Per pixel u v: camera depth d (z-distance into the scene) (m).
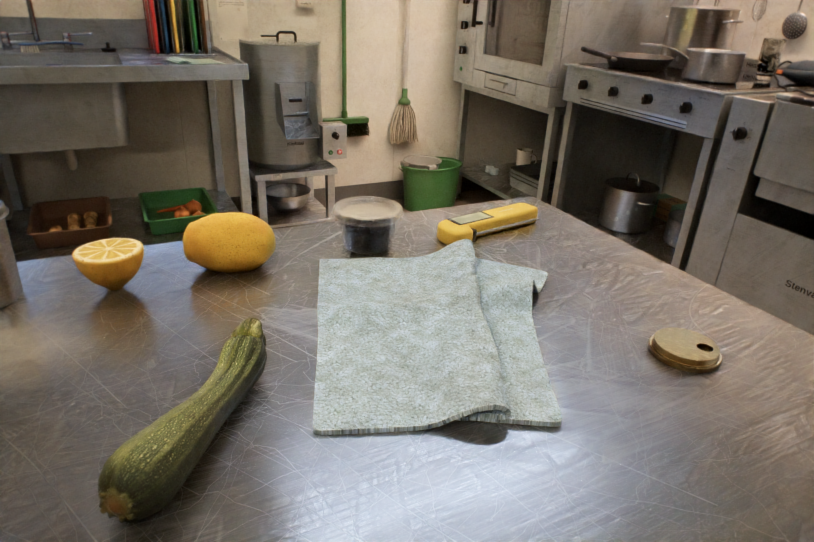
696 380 0.459
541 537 0.320
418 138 3.510
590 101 2.523
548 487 0.353
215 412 0.367
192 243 0.568
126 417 0.393
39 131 2.110
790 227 2.211
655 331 0.525
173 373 0.439
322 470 0.358
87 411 0.397
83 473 0.347
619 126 2.883
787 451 0.391
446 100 3.487
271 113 2.647
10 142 2.086
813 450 0.393
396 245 0.675
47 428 0.380
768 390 0.452
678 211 2.705
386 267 0.609
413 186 3.337
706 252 2.154
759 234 1.968
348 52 3.115
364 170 3.440
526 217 0.744
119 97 2.179
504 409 0.395
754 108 1.910
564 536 0.322
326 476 0.353
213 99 2.849
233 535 0.313
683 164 3.054
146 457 0.310
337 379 0.434
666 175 3.159
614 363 0.476
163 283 0.567
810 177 1.780
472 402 0.397
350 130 3.259
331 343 0.477
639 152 3.017
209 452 0.367
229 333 0.492
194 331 0.492
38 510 0.322
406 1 3.100
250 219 0.581
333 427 0.387
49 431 0.378
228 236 0.566
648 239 2.684
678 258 2.270
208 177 3.063
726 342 0.513
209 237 0.564
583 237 0.722
